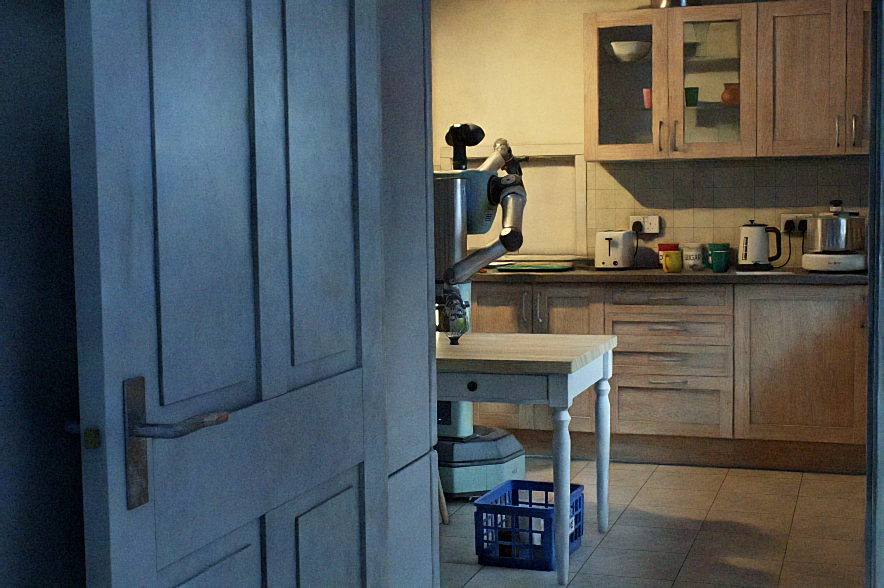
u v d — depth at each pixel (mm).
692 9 6023
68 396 1561
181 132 1571
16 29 1459
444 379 4260
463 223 5309
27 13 1477
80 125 1395
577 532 4614
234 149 1704
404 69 2817
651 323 5948
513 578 4269
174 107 1555
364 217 2137
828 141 5876
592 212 6567
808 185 6220
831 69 5847
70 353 1564
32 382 1493
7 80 1444
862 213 6151
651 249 6486
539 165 6744
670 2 6088
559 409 4130
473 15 6692
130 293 1458
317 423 1962
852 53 5813
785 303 5749
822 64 5866
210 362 1647
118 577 1441
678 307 5894
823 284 5683
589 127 6221
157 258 1526
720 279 5786
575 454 6171
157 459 1519
